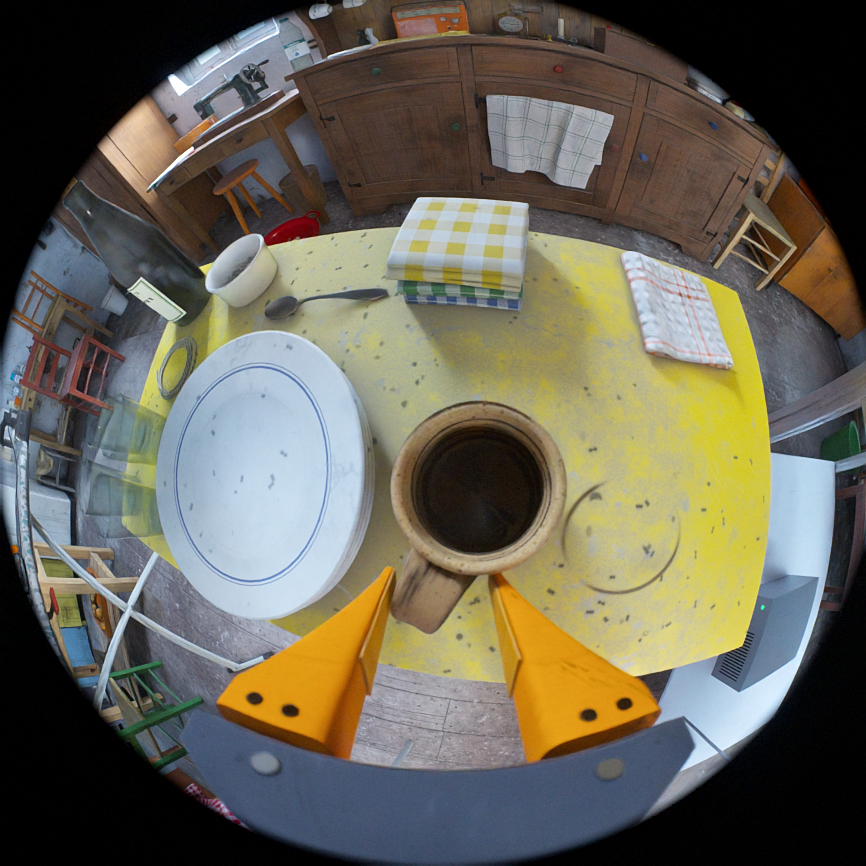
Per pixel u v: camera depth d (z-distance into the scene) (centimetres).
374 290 27.6
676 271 23.8
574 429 22.6
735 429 20.2
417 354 25.7
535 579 20.4
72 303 113.7
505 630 9.2
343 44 46.7
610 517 20.6
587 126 57.6
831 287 44.1
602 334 24.1
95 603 73.9
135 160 52.5
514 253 21.1
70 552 67.0
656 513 20.1
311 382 22.2
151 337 136.1
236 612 18.0
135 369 132.3
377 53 40.4
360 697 6.6
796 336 82.5
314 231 112.6
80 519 116.8
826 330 76.6
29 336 66.4
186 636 87.9
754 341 87.4
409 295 25.8
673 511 19.8
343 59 41.0
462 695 74.6
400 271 22.3
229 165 112.3
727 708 34.4
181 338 31.3
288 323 28.6
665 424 21.6
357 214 126.3
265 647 84.8
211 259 142.7
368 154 90.3
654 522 19.9
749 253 98.5
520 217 22.1
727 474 19.5
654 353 22.7
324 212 122.9
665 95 31.5
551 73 42.7
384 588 11.9
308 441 22.0
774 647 27.6
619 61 26.6
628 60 25.1
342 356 26.6
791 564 44.4
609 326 24.2
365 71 48.7
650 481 20.7
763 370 83.8
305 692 5.1
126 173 52.6
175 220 107.4
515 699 6.8
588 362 23.7
